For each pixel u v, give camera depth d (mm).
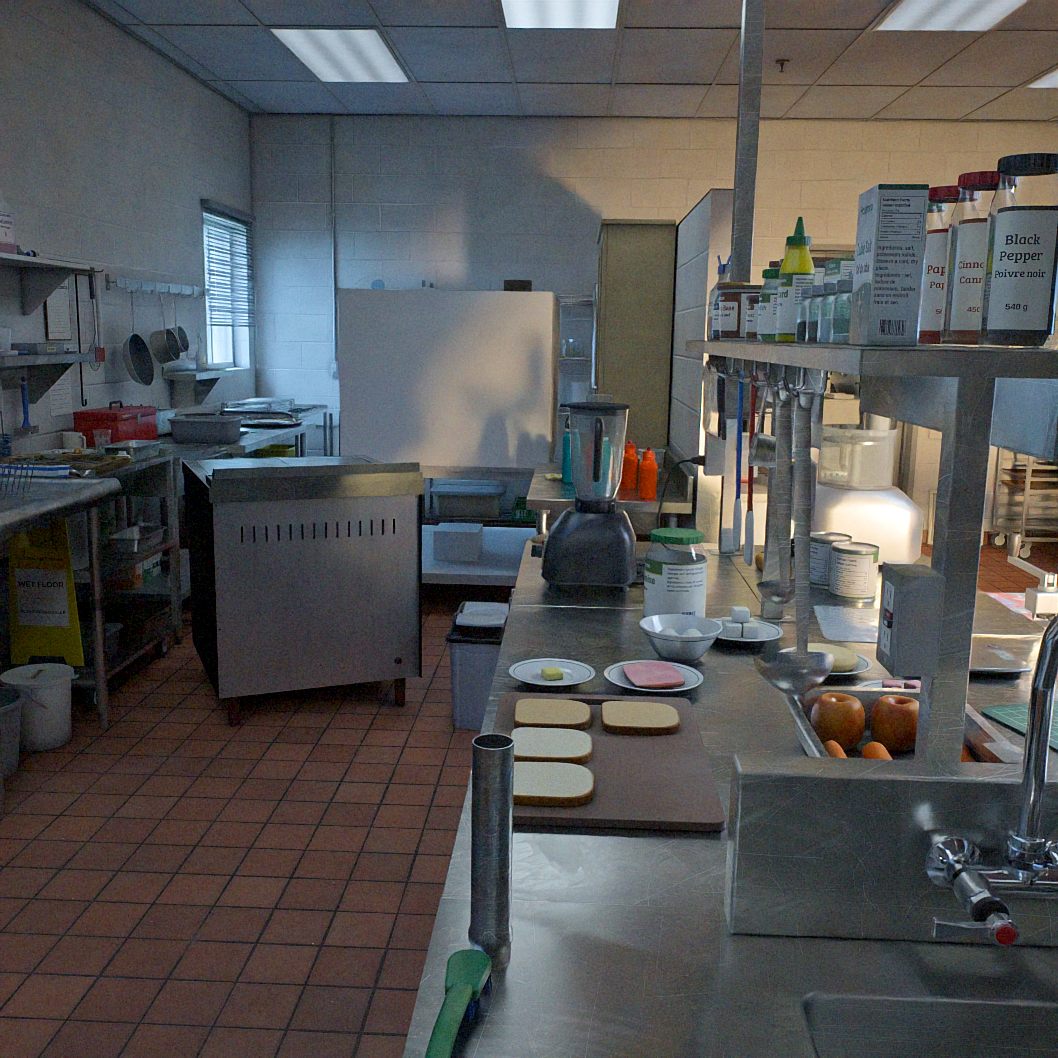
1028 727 973
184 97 6487
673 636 1902
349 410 5546
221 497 3857
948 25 5276
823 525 2750
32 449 4767
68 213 5048
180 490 5012
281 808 3391
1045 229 1144
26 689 3741
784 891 1049
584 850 1229
